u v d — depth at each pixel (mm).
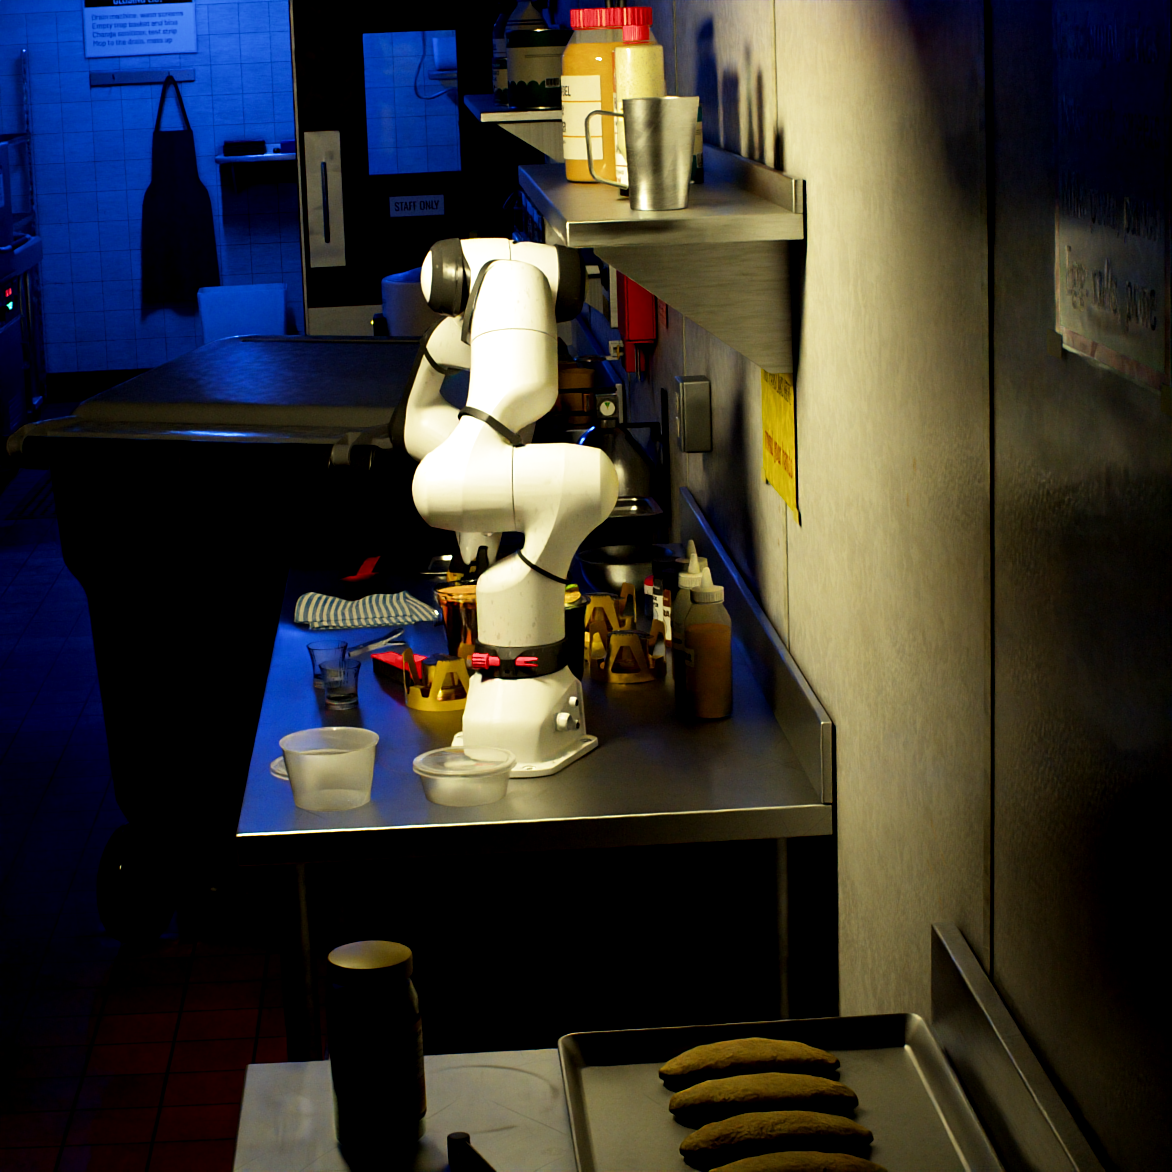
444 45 12700
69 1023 4919
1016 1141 2050
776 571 3531
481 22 9601
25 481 11028
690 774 3232
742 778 3207
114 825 6163
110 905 5229
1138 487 1714
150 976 5159
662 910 4697
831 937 3179
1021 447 2049
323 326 9759
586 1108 2242
